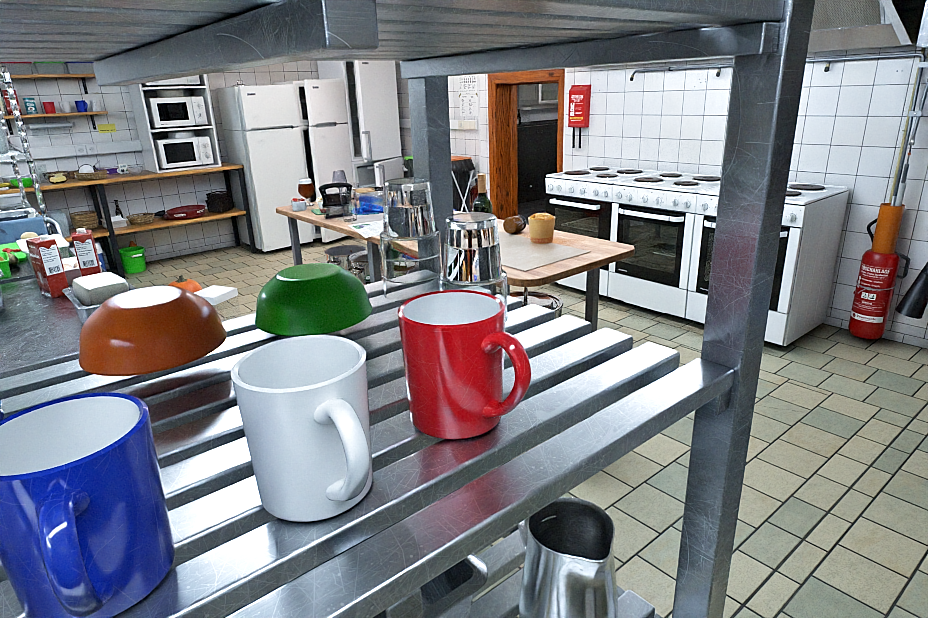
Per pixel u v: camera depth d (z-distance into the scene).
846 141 3.393
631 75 4.264
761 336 0.538
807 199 3.147
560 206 4.350
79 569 0.250
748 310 0.510
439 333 0.407
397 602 0.326
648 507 2.181
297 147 5.862
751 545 1.984
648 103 4.287
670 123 4.194
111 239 5.148
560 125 4.975
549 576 0.591
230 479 0.418
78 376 0.582
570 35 0.485
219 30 0.302
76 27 0.311
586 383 0.517
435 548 0.337
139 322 0.508
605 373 0.533
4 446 0.305
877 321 3.346
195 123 5.421
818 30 3.252
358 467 0.321
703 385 0.505
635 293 4.026
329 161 5.999
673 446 2.539
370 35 0.235
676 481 2.316
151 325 0.509
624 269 4.045
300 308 0.593
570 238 2.501
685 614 0.649
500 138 5.652
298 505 0.354
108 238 5.562
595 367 0.546
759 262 0.498
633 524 2.100
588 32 0.465
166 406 0.507
